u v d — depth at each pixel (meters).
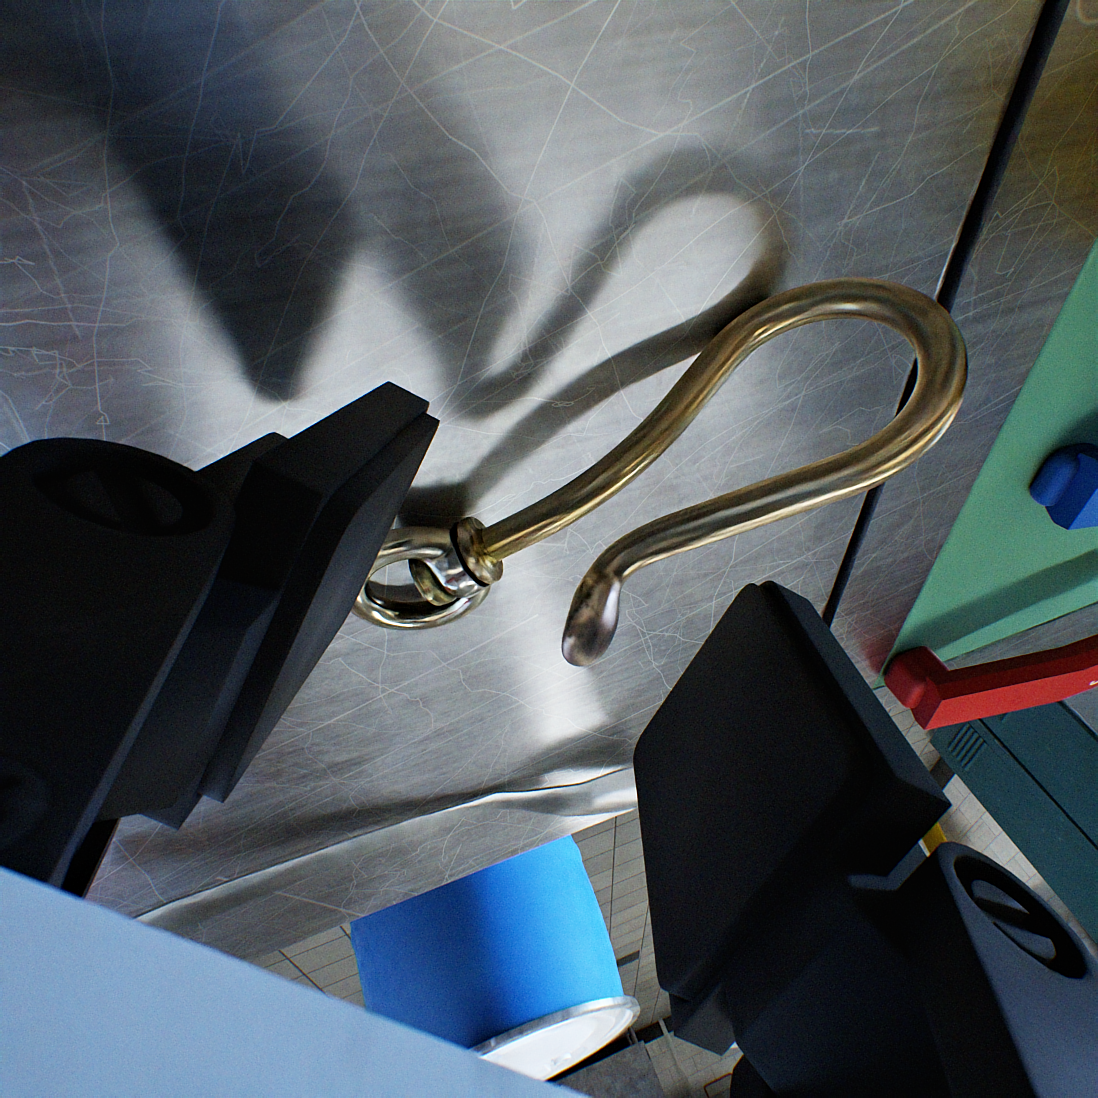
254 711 0.056
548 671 0.169
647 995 4.932
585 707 0.186
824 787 0.058
